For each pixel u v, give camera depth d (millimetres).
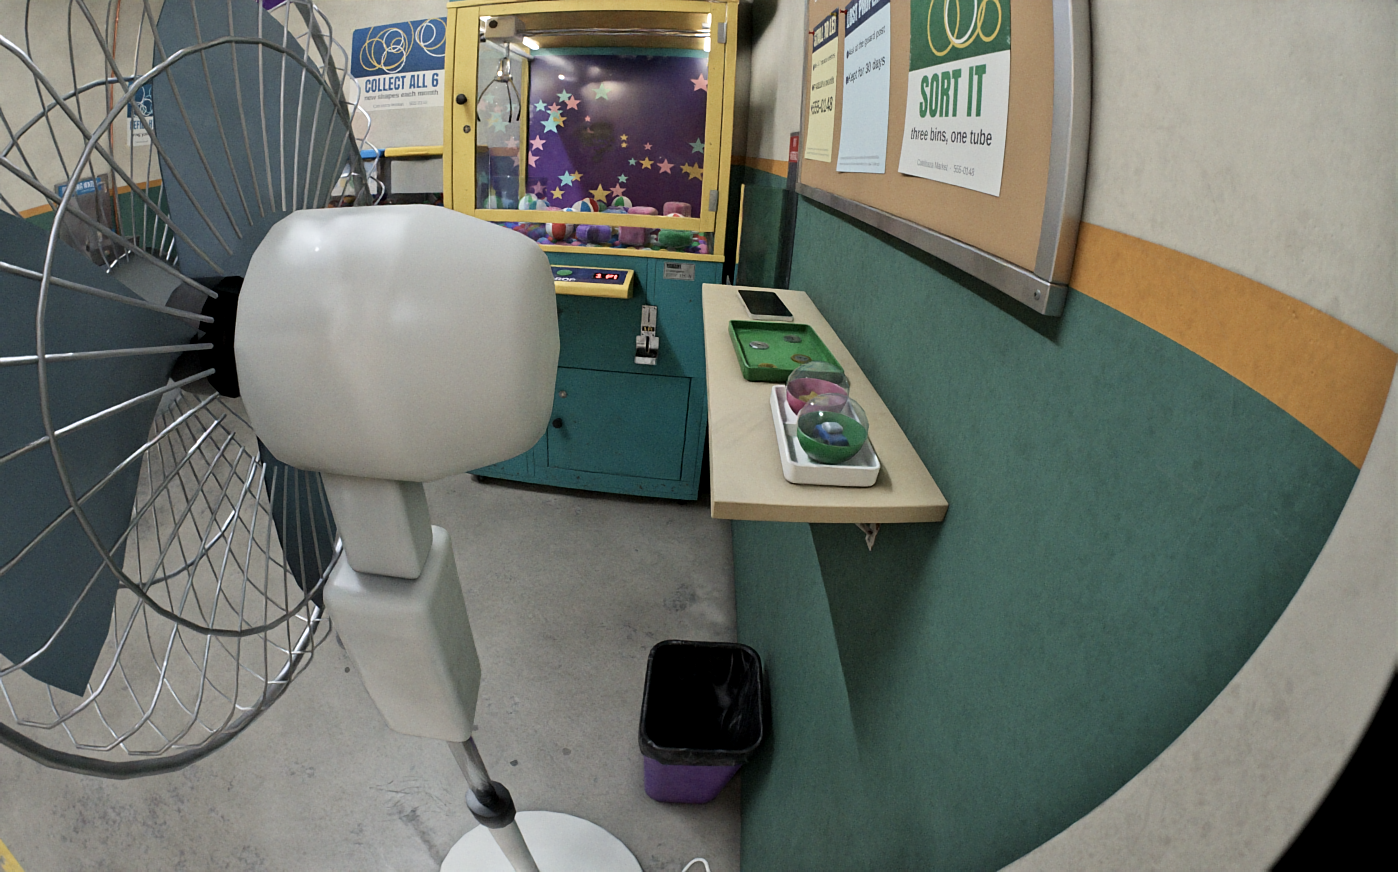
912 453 440
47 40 1149
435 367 155
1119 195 191
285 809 611
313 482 286
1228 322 116
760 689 776
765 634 942
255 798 605
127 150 1928
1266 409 90
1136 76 161
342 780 732
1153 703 104
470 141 1473
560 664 1159
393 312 151
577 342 1637
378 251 157
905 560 423
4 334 72
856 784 369
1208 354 128
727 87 1343
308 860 514
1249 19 73
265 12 203
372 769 781
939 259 426
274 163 232
